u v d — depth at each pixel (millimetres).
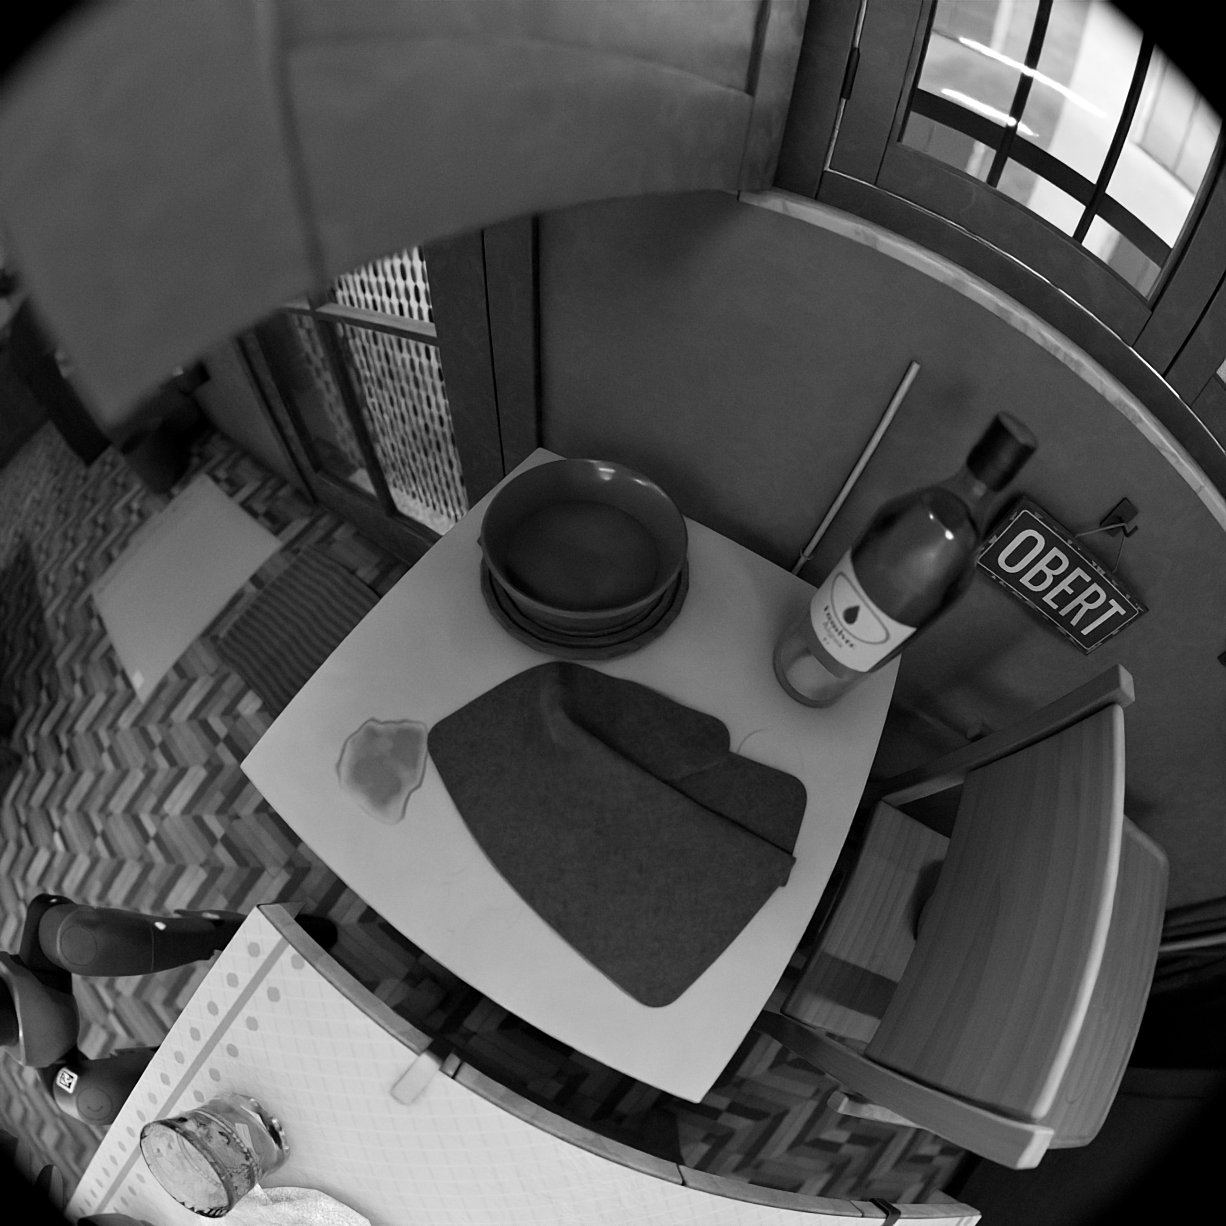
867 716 404
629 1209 152
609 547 467
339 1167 149
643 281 368
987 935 213
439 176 96
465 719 388
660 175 162
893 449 352
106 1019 498
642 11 81
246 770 345
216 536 1377
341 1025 223
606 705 401
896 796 483
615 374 473
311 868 888
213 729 1031
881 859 466
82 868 725
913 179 222
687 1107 644
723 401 426
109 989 558
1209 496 141
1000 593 367
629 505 486
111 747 943
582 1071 697
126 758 937
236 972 228
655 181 163
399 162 84
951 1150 435
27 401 1747
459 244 424
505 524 453
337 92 55
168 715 1030
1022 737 297
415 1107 195
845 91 186
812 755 384
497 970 285
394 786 354
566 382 519
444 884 318
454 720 386
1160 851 264
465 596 452
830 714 405
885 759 697
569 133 113
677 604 446
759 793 364
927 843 472
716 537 507
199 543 1359
